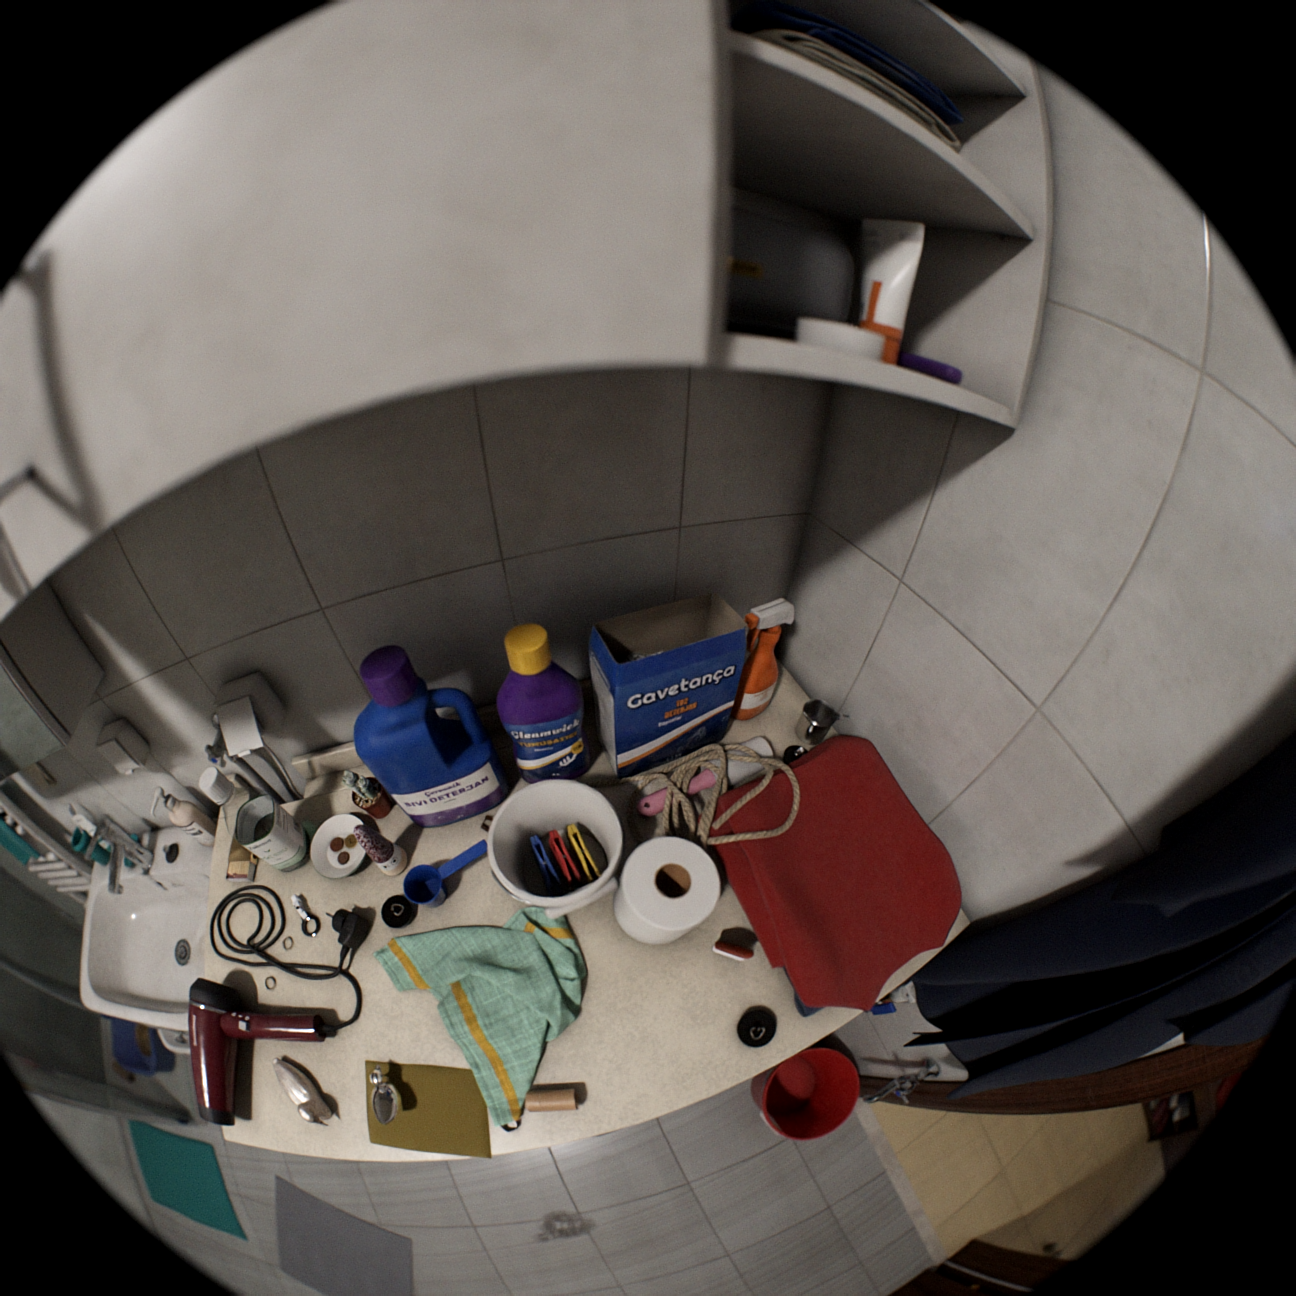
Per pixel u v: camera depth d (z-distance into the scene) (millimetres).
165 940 467
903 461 435
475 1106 308
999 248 165
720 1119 792
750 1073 346
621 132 74
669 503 550
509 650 457
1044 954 263
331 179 54
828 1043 888
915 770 546
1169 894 115
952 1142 553
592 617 639
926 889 423
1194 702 151
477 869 533
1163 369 93
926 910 412
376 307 100
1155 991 120
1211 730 132
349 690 557
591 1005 413
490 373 135
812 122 102
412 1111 289
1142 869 168
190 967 451
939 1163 508
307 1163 485
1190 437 98
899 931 406
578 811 543
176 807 468
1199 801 139
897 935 403
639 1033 389
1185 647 158
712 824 510
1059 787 316
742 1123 776
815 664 735
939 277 246
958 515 387
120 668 339
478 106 51
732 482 558
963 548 394
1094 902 228
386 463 383
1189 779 154
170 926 494
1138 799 214
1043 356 207
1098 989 191
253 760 558
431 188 74
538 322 127
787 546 678
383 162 58
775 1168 647
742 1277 338
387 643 534
